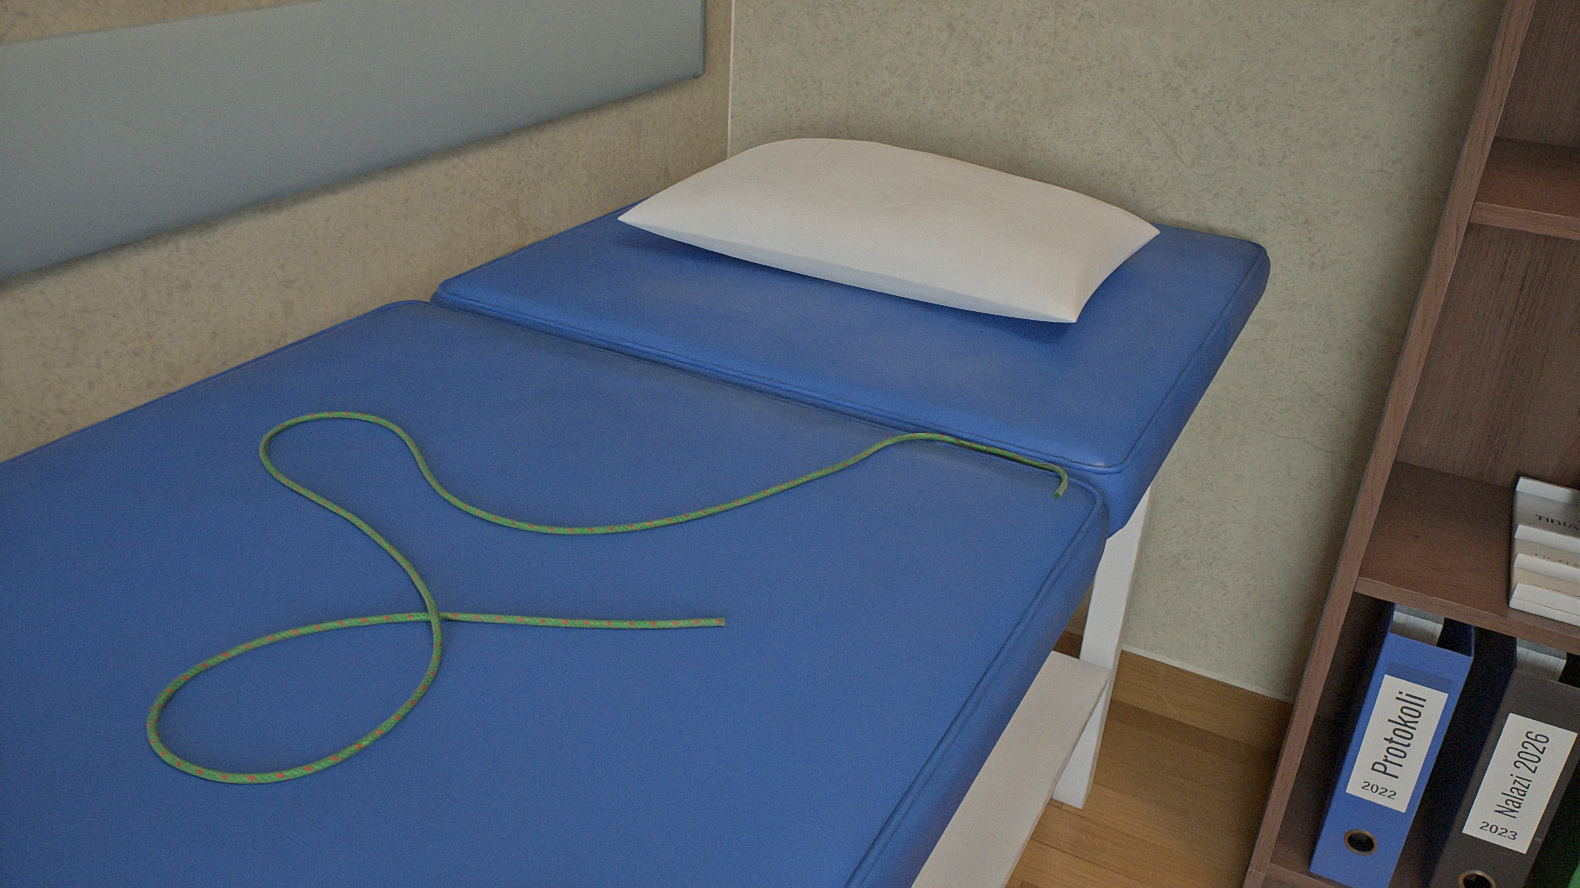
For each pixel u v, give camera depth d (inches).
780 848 22.28
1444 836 52.56
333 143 43.22
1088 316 45.87
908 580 29.82
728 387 39.51
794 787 23.69
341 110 43.12
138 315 39.27
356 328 41.62
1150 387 41.12
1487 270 53.32
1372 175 54.65
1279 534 62.86
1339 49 53.37
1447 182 53.42
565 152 56.22
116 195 36.59
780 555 30.49
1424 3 51.31
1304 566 62.90
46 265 35.62
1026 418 38.19
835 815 23.11
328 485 32.15
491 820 22.46
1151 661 68.83
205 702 24.89
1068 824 61.92
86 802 22.34
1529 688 47.73
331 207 45.05
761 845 22.32
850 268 45.82
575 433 35.43
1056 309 42.48
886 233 45.26
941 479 34.51
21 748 23.39
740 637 27.47
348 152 43.94
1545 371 53.78
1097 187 60.37
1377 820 52.78
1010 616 29.39
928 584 29.74
